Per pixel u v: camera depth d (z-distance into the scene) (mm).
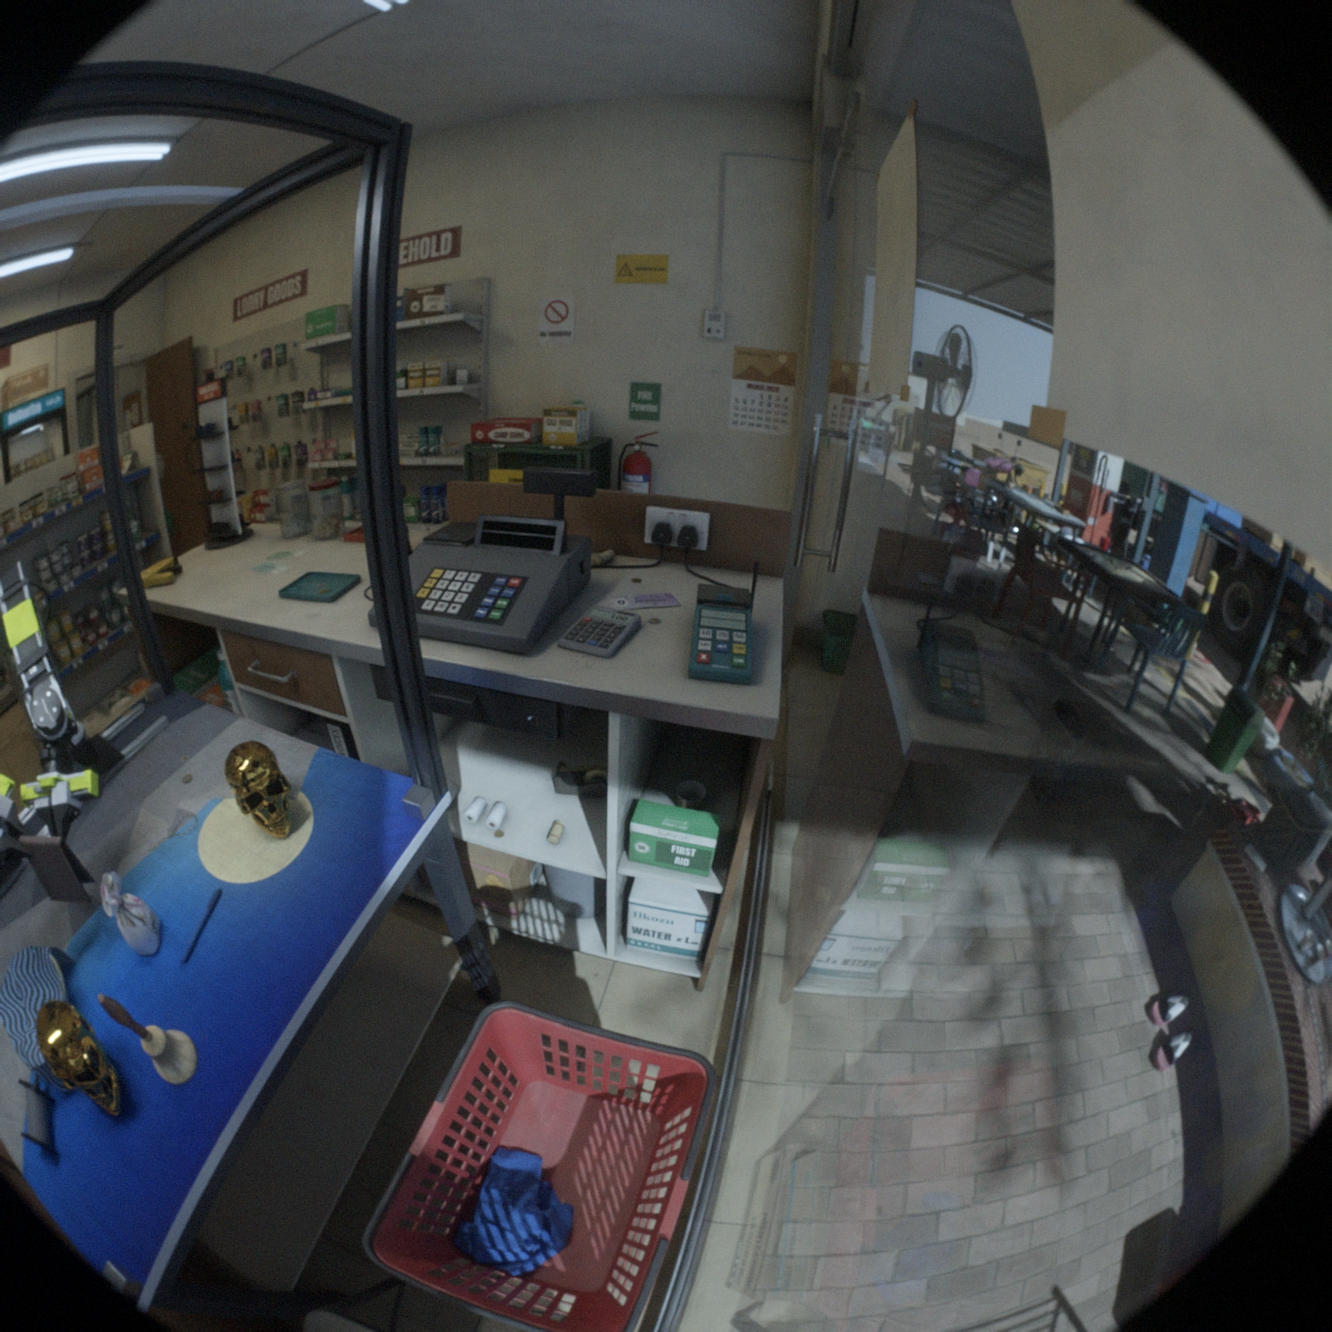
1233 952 770
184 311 2663
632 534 1317
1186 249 77
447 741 1446
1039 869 1554
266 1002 470
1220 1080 490
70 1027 226
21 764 1436
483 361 2543
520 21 903
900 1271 483
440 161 1985
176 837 654
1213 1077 528
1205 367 94
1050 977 1157
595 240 2157
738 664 865
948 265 3552
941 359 2366
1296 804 788
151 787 733
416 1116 875
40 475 1217
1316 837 660
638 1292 256
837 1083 1005
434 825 836
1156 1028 836
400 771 1260
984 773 2044
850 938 1405
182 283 2528
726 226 2001
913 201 465
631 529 1312
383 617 663
